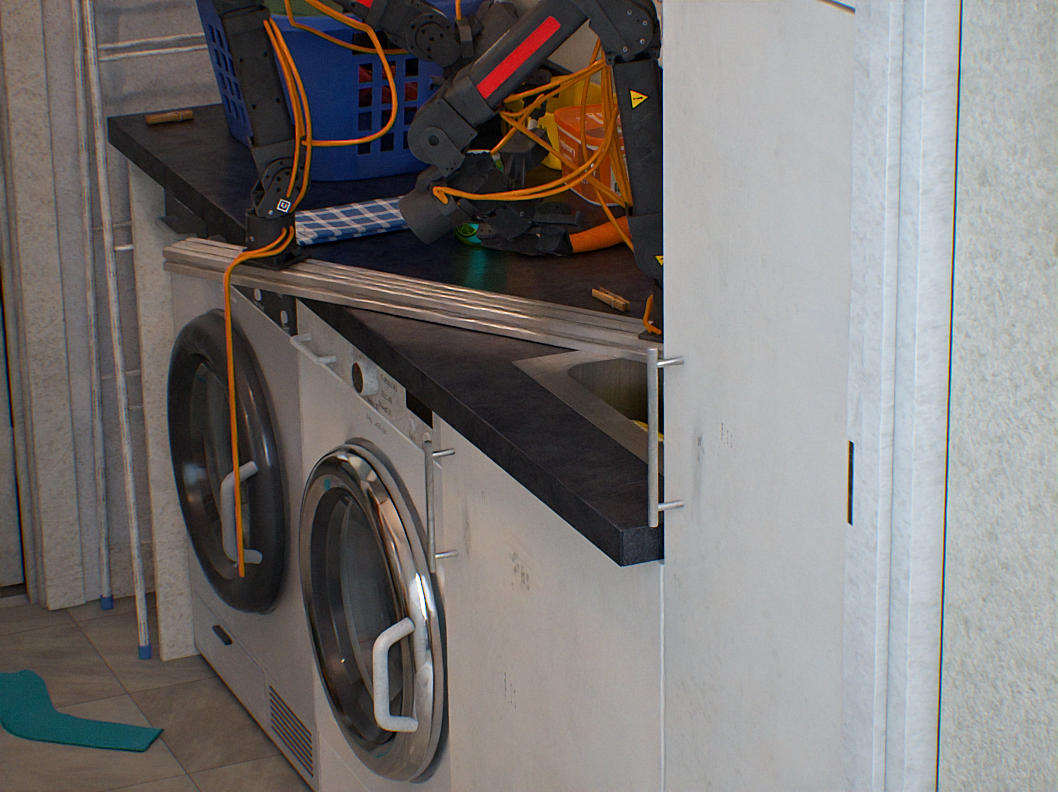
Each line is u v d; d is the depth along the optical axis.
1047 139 2.088
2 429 5.099
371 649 4.148
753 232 2.763
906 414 2.269
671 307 2.950
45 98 4.828
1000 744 2.276
